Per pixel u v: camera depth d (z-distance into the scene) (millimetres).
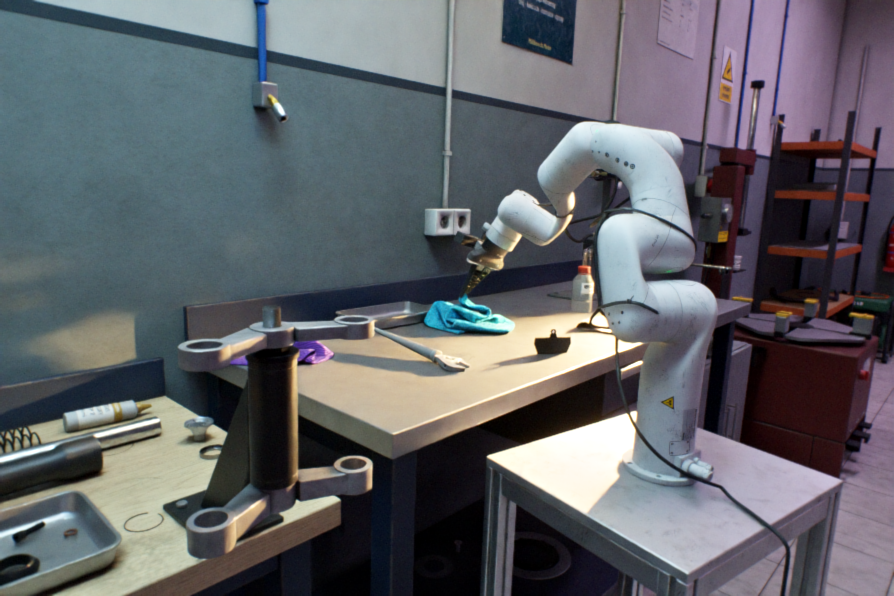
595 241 958
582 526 867
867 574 2069
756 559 843
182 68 1213
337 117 1501
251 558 769
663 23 2693
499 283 2032
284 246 1445
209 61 1250
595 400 1409
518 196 1346
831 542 1003
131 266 1197
